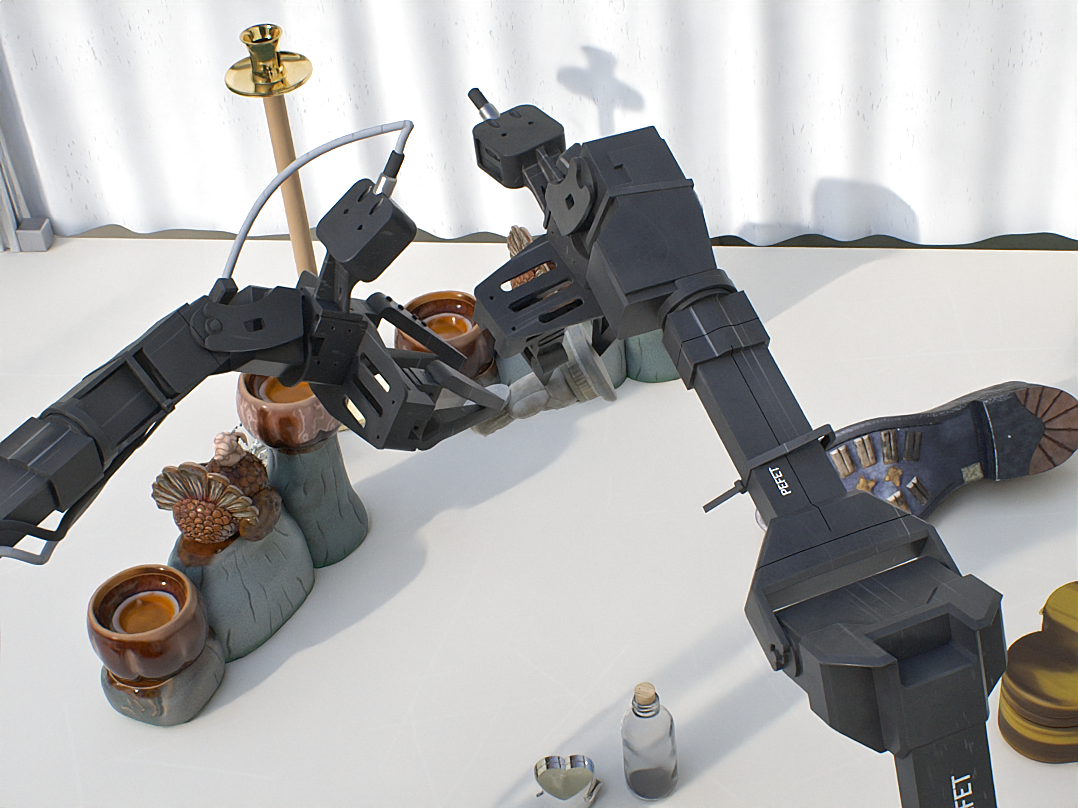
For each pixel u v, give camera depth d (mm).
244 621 1532
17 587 1637
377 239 1097
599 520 1642
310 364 1134
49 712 1519
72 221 2062
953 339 1798
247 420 1538
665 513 1642
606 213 1043
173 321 1068
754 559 1588
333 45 1884
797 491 955
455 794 1419
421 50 1868
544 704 1482
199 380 1069
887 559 949
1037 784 1381
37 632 1592
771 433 972
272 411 1517
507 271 1147
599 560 1603
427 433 1166
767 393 985
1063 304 1827
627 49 1833
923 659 883
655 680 1492
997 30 1777
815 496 954
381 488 1699
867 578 936
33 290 1993
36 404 1838
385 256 1107
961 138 1846
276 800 1429
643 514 1643
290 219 1691
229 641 1532
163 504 1522
